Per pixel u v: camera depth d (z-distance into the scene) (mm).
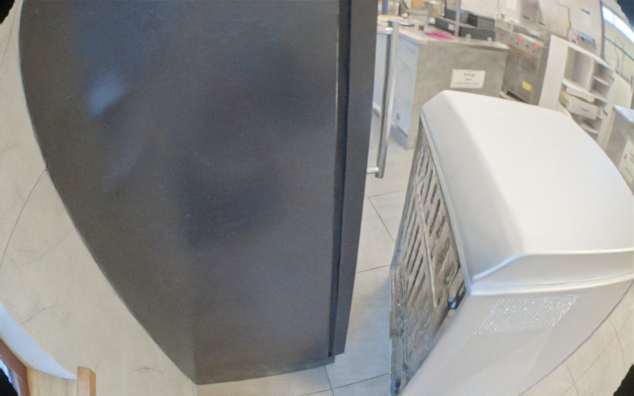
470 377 762
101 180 508
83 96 409
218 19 409
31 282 354
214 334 888
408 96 2357
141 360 735
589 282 482
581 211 523
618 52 3286
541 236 478
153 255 646
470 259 536
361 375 1207
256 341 963
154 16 376
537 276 485
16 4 198
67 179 482
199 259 685
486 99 963
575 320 557
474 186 640
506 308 528
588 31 2382
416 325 901
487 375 755
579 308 524
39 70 345
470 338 607
